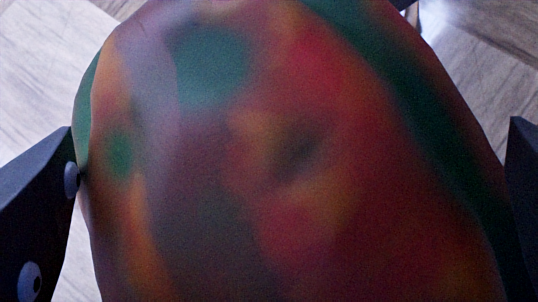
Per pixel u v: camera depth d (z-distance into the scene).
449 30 0.445
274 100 0.104
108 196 0.117
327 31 0.111
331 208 0.098
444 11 0.452
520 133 0.107
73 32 0.537
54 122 0.505
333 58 0.108
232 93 0.105
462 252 0.102
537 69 0.414
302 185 0.099
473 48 0.434
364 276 0.097
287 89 0.104
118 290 0.113
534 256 0.102
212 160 0.102
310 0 0.119
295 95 0.104
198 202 0.102
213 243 0.100
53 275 0.116
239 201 0.100
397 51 0.118
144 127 0.107
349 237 0.097
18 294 0.105
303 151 0.101
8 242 0.102
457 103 0.121
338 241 0.097
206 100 0.105
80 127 0.134
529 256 0.103
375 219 0.099
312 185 0.098
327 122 0.103
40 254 0.112
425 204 0.103
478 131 0.121
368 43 0.117
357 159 0.101
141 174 0.106
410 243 0.099
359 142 0.103
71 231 0.461
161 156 0.104
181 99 0.106
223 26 0.109
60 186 0.120
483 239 0.107
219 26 0.109
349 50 0.111
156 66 0.109
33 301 0.110
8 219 0.102
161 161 0.104
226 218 0.100
